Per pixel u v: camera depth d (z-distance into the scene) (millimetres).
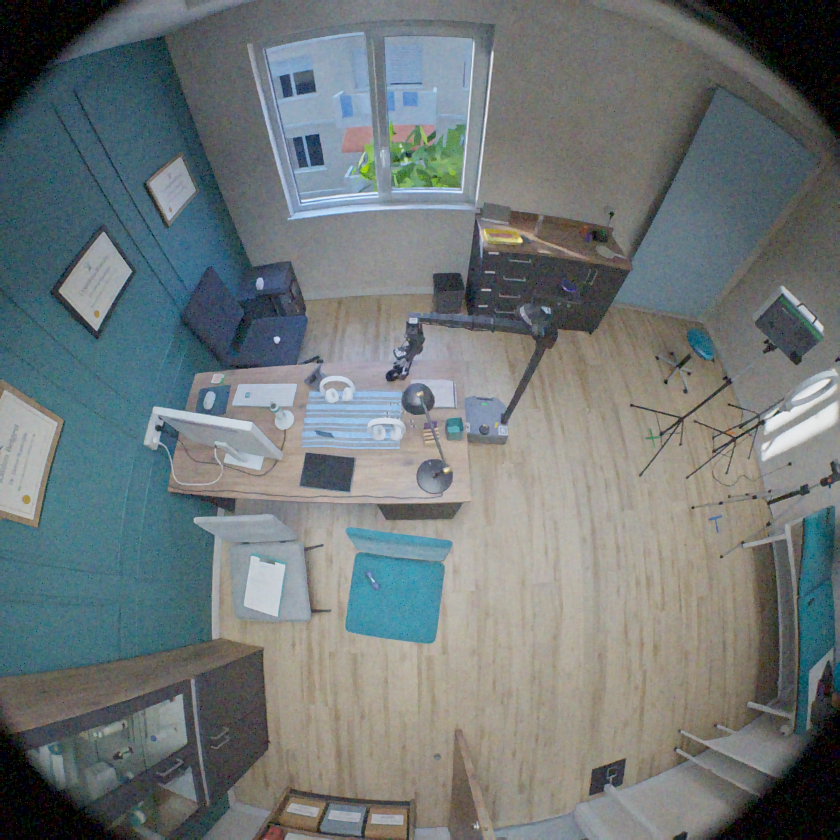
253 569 1561
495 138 1577
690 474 2157
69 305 789
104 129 653
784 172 975
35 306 630
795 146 753
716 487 2135
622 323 2884
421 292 2973
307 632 1822
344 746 1454
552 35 858
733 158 1108
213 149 1459
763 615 1556
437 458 1546
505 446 2356
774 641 1410
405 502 1463
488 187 1948
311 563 2025
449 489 1484
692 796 737
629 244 2229
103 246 907
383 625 1462
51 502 732
